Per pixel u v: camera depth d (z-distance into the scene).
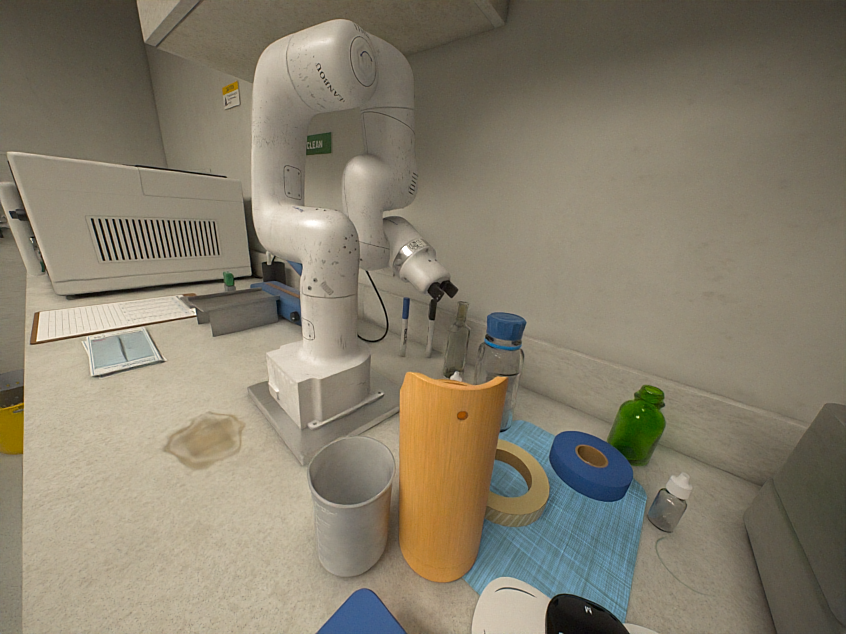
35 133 1.326
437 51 0.545
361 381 0.434
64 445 0.350
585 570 0.269
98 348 0.551
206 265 1.003
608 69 0.400
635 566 0.277
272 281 0.905
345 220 0.365
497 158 0.520
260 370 0.542
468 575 0.257
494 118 0.508
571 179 0.457
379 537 0.246
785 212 0.331
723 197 0.359
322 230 0.352
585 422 0.478
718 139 0.351
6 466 1.260
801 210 0.324
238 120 1.066
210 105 1.182
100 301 0.794
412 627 0.223
